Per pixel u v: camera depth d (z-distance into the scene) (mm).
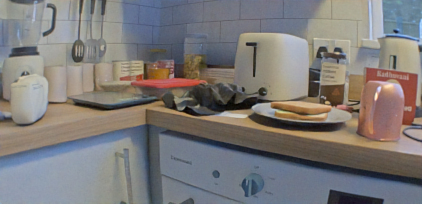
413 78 501
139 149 691
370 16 909
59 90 666
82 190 531
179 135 616
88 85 928
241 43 744
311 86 911
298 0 1004
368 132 423
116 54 1236
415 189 338
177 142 605
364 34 884
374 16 986
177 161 614
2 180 372
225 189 548
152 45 1417
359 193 396
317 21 976
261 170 496
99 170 569
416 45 602
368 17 863
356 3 876
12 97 395
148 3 1345
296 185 460
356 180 398
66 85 698
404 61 606
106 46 1119
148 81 806
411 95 509
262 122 531
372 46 844
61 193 485
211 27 1249
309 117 498
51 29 769
